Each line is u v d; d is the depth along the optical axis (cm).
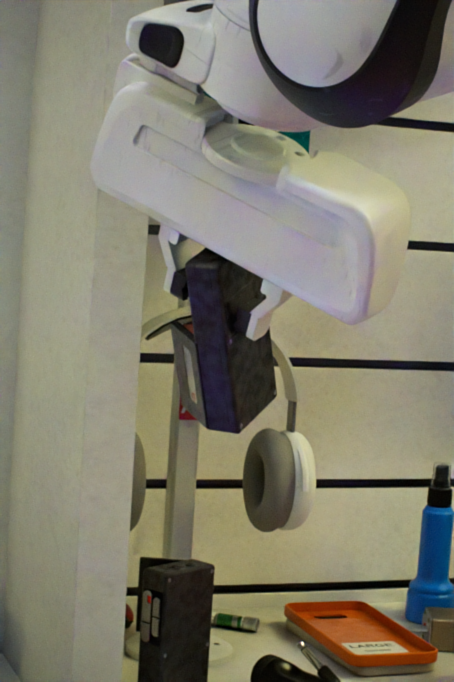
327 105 69.1
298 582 145.1
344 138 142.3
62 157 109.1
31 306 116.7
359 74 66.9
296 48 67.7
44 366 111.9
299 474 124.4
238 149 86.3
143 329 121.4
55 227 110.2
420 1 65.1
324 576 146.0
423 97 71.3
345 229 83.5
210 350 91.9
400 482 149.2
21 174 119.9
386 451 147.0
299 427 143.6
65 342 106.1
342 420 145.1
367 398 145.8
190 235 89.9
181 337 94.2
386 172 144.2
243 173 84.8
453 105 146.0
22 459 117.9
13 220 120.0
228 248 88.5
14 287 120.6
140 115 88.9
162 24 84.3
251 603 143.6
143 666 110.4
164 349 138.1
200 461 140.4
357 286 84.2
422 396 147.8
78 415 102.1
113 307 100.6
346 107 68.8
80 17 106.1
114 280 100.5
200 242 89.6
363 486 147.4
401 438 147.5
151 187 90.2
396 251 85.2
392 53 66.3
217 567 142.0
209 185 87.9
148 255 136.8
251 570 143.3
